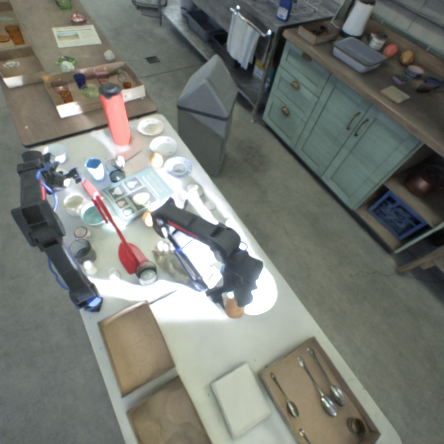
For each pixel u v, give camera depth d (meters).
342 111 1.867
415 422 1.507
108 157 1.333
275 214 2.165
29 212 0.677
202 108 1.756
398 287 1.937
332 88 1.853
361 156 1.881
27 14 1.974
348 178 2.052
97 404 1.396
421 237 1.758
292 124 2.328
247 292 0.677
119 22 3.563
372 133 1.746
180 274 1.040
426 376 1.640
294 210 2.208
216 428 0.809
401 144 1.612
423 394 1.586
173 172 1.319
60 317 1.595
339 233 2.134
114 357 0.876
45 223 0.704
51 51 1.764
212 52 3.026
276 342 0.958
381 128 1.683
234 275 0.708
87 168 1.164
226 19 2.420
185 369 0.883
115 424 1.361
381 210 2.144
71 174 0.981
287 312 1.019
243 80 2.790
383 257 2.059
